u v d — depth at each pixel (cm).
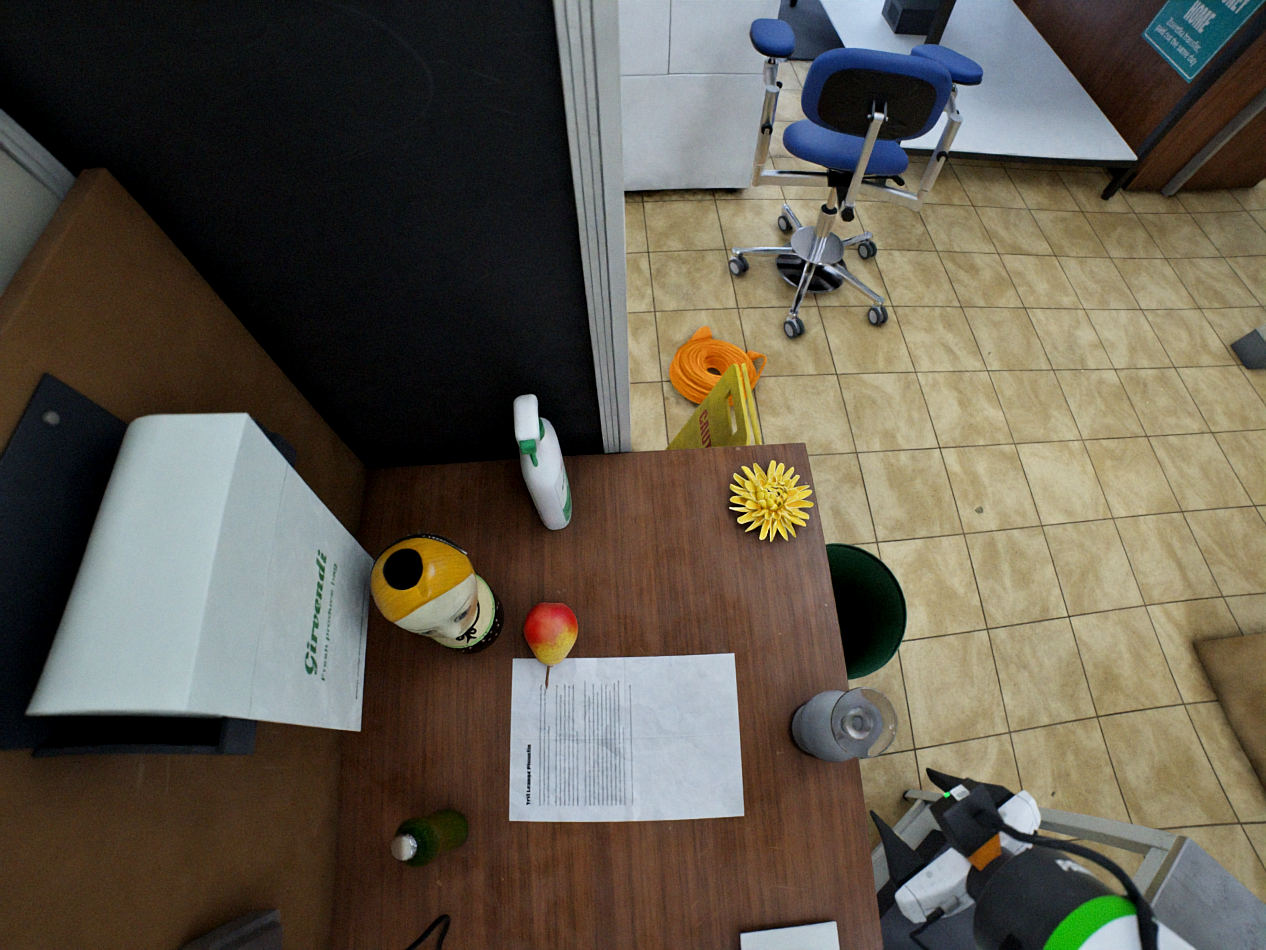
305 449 70.6
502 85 39.3
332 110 39.3
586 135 42.4
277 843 55.0
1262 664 137.4
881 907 113.3
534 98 40.5
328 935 61.7
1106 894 32.8
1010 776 142.6
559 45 35.7
